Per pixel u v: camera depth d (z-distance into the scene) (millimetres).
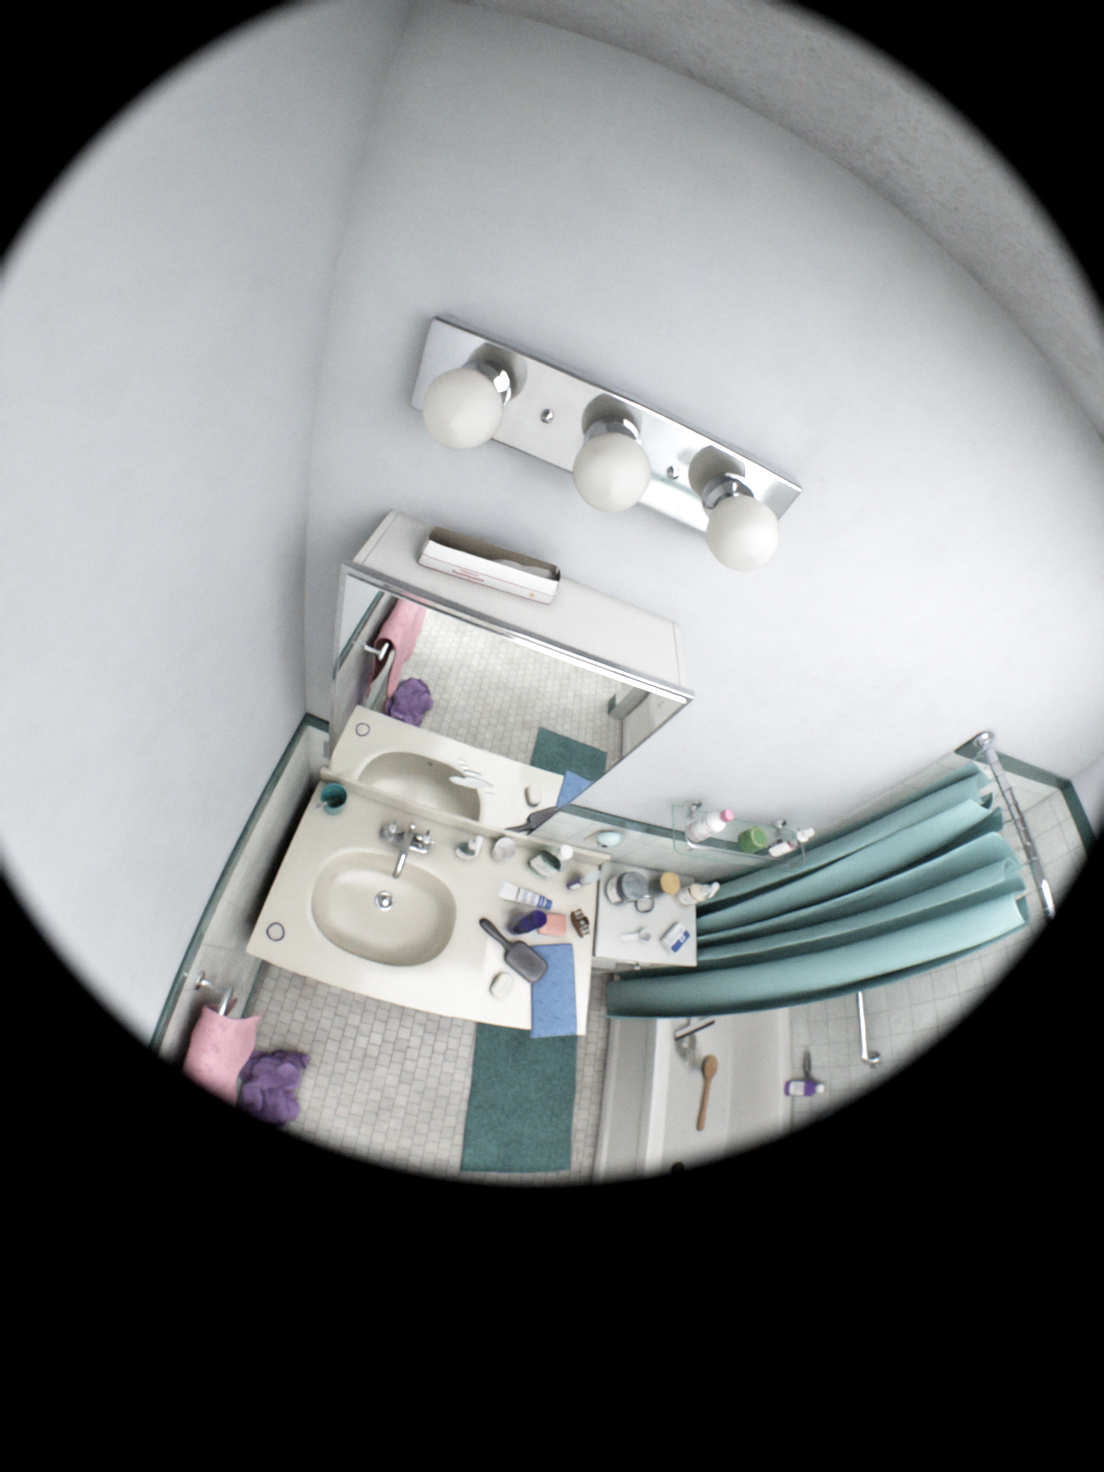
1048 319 258
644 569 616
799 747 839
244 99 187
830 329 393
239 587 507
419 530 598
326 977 855
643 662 576
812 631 642
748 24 161
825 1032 1205
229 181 224
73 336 173
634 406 453
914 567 544
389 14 234
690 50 226
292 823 1206
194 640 437
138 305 211
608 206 361
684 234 366
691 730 839
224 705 561
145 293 212
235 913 813
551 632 553
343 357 485
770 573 589
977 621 581
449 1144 976
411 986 915
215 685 518
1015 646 599
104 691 300
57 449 194
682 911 1291
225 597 480
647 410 454
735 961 1144
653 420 459
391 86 302
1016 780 870
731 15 159
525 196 364
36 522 193
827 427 456
